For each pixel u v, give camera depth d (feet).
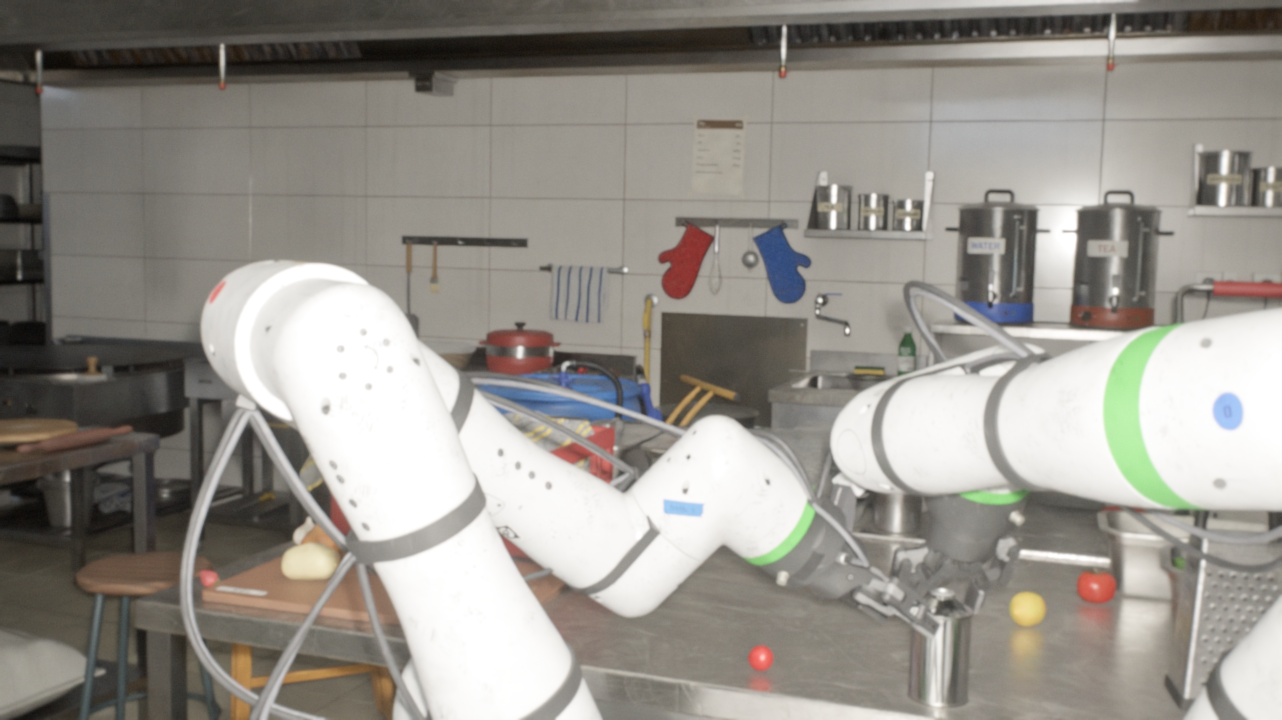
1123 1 10.552
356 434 2.856
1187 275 14.166
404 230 17.510
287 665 3.045
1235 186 13.287
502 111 16.843
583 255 16.632
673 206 16.149
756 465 3.945
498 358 15.901
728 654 4.971
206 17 13.651
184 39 13.928
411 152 17.363
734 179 15.840
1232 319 2.522
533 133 16.719
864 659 4.948
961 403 3.263
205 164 18.541
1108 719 4.380
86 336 19.428
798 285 15.531
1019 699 4.553
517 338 15.804
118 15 14.044
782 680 4.694
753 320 15.915
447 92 16.759
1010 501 3.978
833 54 14.515
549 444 7.153
